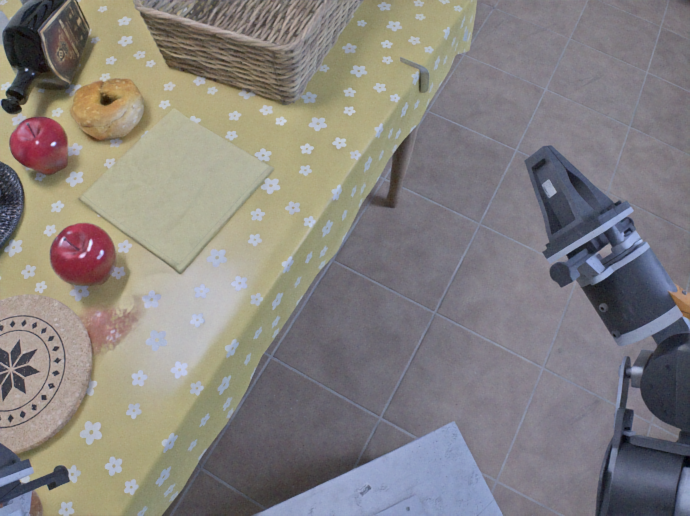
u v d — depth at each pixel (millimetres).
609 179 1661
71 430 566
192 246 669
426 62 839
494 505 795
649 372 340
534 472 1257
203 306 638
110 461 553
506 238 1551
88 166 727
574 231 331
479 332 1418
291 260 675
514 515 1211
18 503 293
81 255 580
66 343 595
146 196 701
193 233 678
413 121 916
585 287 357
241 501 1212
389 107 788
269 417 1303
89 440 562
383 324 1421
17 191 691
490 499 799
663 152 1723
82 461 551
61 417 557
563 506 1221
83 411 576
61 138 677
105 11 878
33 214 689
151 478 561
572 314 1448
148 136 742
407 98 829
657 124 1779
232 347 620
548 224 349
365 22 873
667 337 366
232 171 723
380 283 1476
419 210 1585
